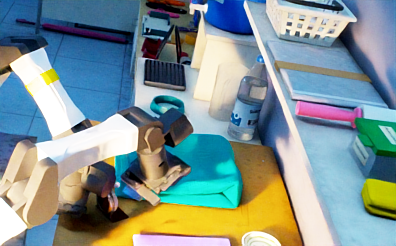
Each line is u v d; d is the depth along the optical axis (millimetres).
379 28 1394
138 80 2480
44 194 1086
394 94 1270
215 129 2243
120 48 4702
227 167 1795
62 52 4435
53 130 1363
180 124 1297
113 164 1788
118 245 1487
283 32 1521
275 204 1767
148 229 1561
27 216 1084
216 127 2258
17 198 1099
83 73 4200
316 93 1245
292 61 1380
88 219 1551
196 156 1867
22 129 3433
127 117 1228
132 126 1192
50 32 4714
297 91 1236
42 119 3568
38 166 1071
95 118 3695
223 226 1631
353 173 1014
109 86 4103
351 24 1565
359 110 1133
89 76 4178
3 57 1332
